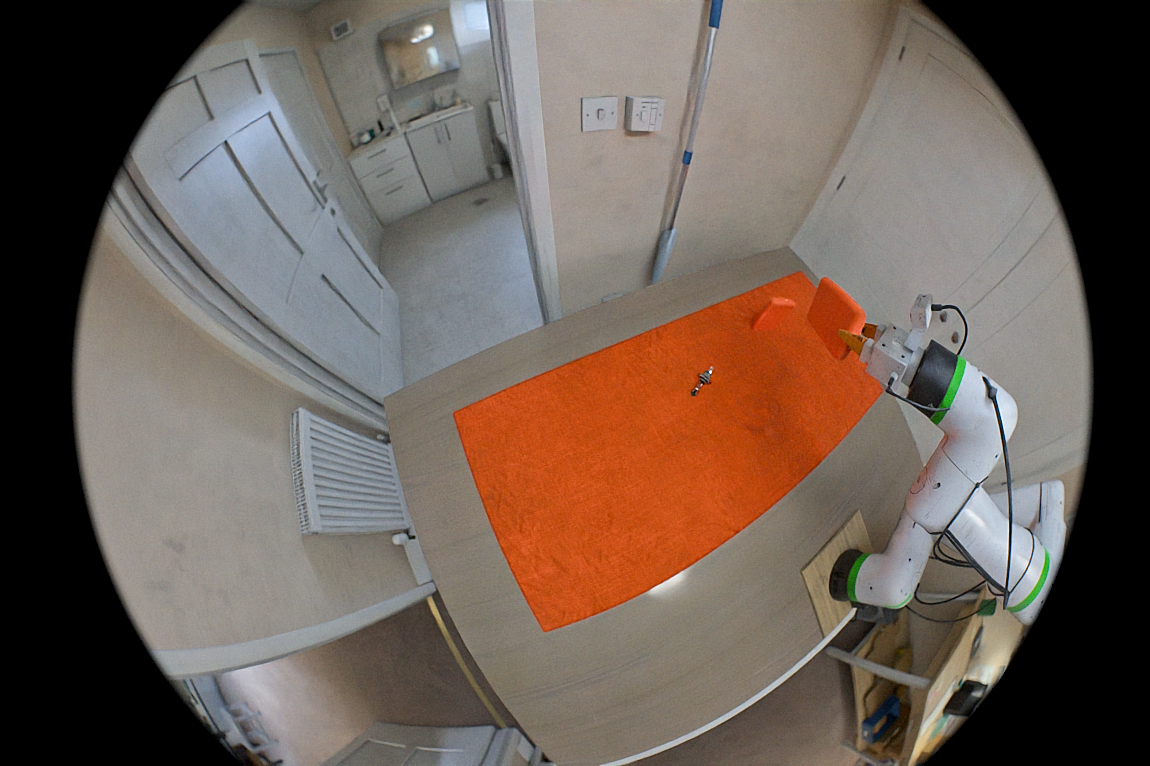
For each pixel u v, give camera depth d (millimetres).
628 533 572
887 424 642
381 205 1941
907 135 310
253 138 296
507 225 2038
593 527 579
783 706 688
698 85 427
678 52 337
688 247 1039
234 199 315
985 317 307
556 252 824
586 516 588
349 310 1092
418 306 1739
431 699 791
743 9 198
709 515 581
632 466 630
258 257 483
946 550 486
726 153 653
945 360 169
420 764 350
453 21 907
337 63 723
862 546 491
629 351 742
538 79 347
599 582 530
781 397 689
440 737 597
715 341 755
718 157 663
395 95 1327
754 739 594
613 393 698
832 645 824
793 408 676
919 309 181
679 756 618
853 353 748
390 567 889
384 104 1332
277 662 597
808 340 763
